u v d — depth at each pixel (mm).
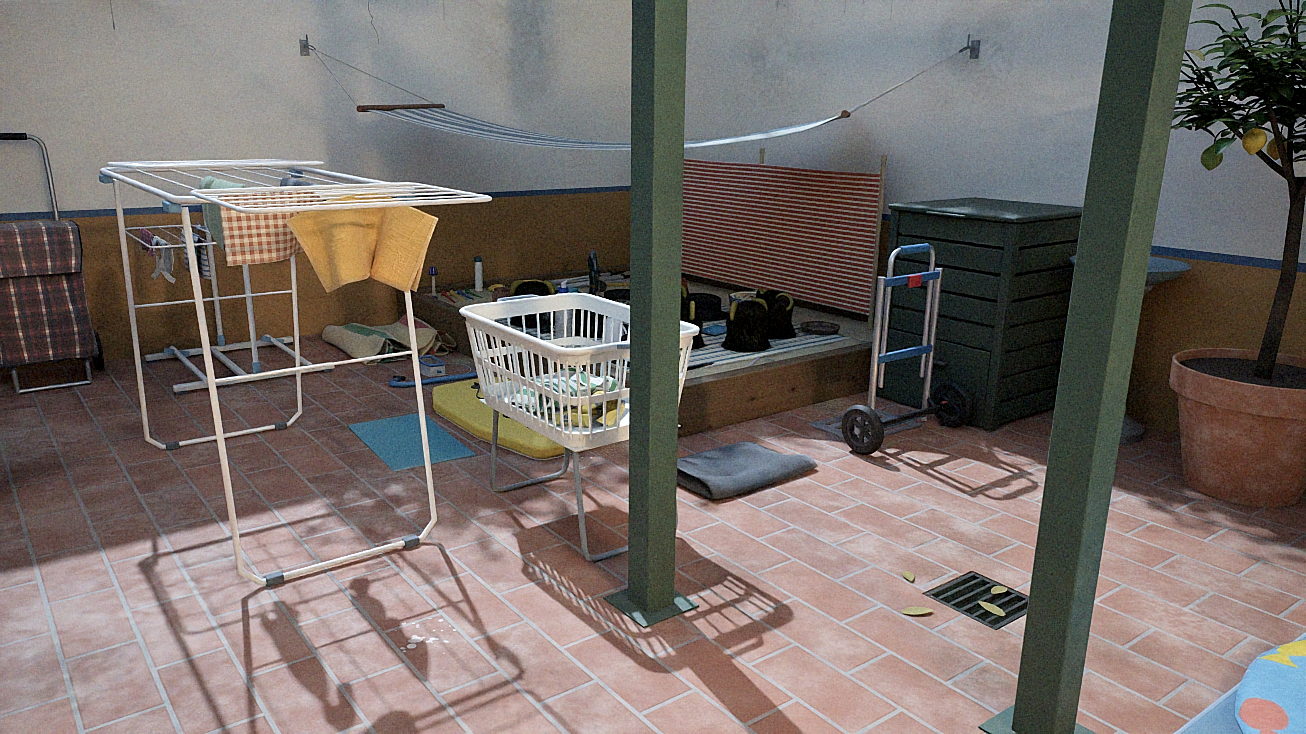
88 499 2712
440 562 2363
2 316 3566
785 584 2277
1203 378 2727
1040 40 3560
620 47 5333
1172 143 3246
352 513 2638
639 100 1857
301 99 4370
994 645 2033
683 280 4778
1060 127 3549
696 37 5080
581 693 1846
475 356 2581
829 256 4334
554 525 2578
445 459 3035
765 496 2789
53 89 3802
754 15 4713
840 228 4254
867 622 2115
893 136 4157
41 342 3658
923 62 3978
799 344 3918
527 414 2429
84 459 3009
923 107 4012
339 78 4450
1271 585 2313
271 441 3186
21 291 3577
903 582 2295
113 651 1972
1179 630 2106
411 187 2183
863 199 4128
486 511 2661
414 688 1856
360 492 2780
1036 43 3574
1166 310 3347
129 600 2171
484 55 4856
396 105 4180
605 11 5222
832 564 2380
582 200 5412
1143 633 2091
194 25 4045
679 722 1764
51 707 1792
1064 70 3504
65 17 3773
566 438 2297
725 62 4931
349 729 1734
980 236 3295
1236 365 2929
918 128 4048
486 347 2508
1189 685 1906
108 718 1761
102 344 4111
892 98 4131
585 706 1807
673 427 2047
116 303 4107
